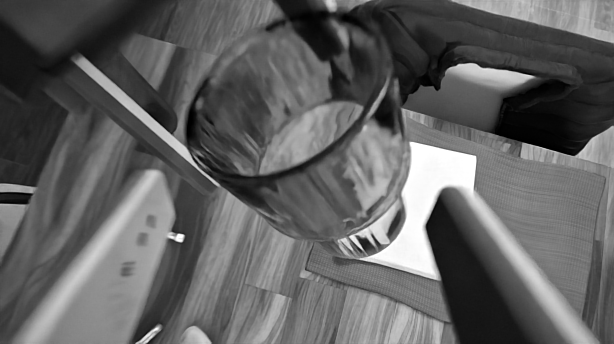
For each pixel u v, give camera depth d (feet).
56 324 0.179
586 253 1.631
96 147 1.643
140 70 1.734
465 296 0.265
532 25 1.683
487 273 0.238
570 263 1.621
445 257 0.302
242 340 1.495
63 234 1.554
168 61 1.751
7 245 1.756
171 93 1.716
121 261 0.247
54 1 0.265
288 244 1.589
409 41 1.712
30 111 4.212
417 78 2.029
